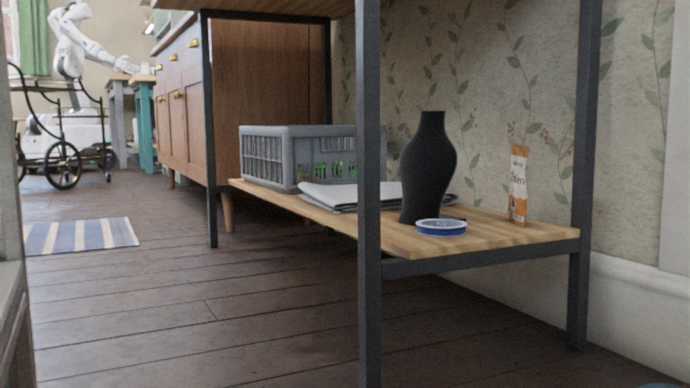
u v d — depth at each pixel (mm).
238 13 1739
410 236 899
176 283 1408
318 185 1368
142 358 967
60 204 2794
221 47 1903
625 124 937
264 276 1462
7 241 688
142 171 4588
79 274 1505
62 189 3341
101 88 6100
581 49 916
